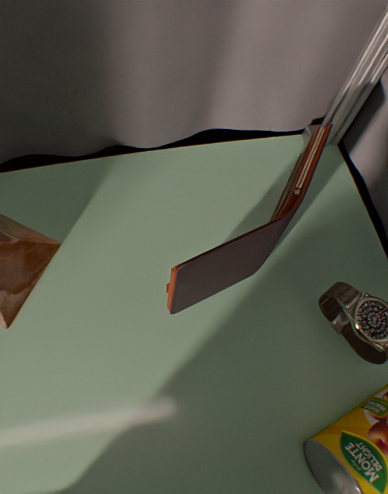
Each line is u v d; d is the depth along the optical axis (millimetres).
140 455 302
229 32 325
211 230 390
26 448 295
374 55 330
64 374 322
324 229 403
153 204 396
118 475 294
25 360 323
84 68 316
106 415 312
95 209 388
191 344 343
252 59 355
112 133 402
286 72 372
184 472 300
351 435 264
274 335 353
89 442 302
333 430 277
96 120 376
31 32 274
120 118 384
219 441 312
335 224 406
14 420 303
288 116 428
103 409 314
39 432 301
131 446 304
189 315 353
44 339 332
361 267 389
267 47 343
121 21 286
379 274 388
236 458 307
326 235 400
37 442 298
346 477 248
